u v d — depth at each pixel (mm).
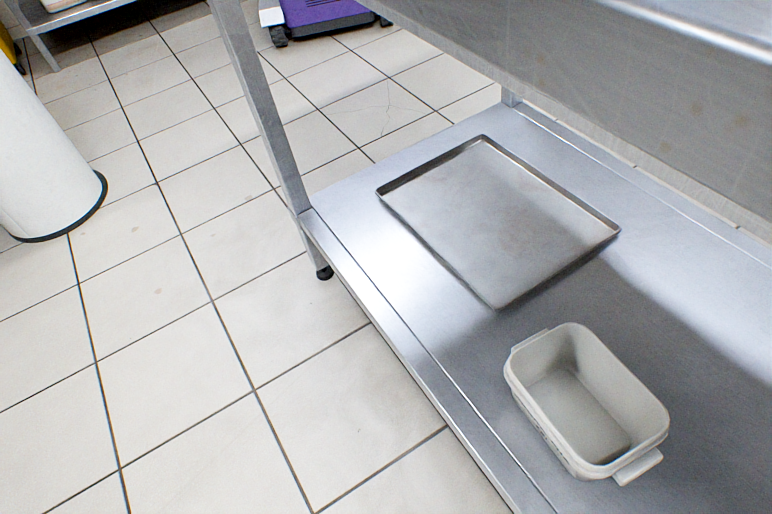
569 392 734
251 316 1221
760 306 783
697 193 187
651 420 633
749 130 114
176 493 964
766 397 692
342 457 964
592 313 818
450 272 916
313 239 1036
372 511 893
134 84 2124
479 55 188
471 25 183
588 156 1071
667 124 132
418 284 909
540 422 632
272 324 1196
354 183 1118
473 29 183
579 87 153
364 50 2028
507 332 818
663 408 605
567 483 658
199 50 2253
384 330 855
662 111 131
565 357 750
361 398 1039
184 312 1259
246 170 1610
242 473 971
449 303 872
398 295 899
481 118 1210
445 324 845
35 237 1513
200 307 1265
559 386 743
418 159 1142
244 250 1373
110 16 2690
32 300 1364
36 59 2448
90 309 1311
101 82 2186
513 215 983
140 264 1396
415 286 907
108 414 1101
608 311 816
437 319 854
